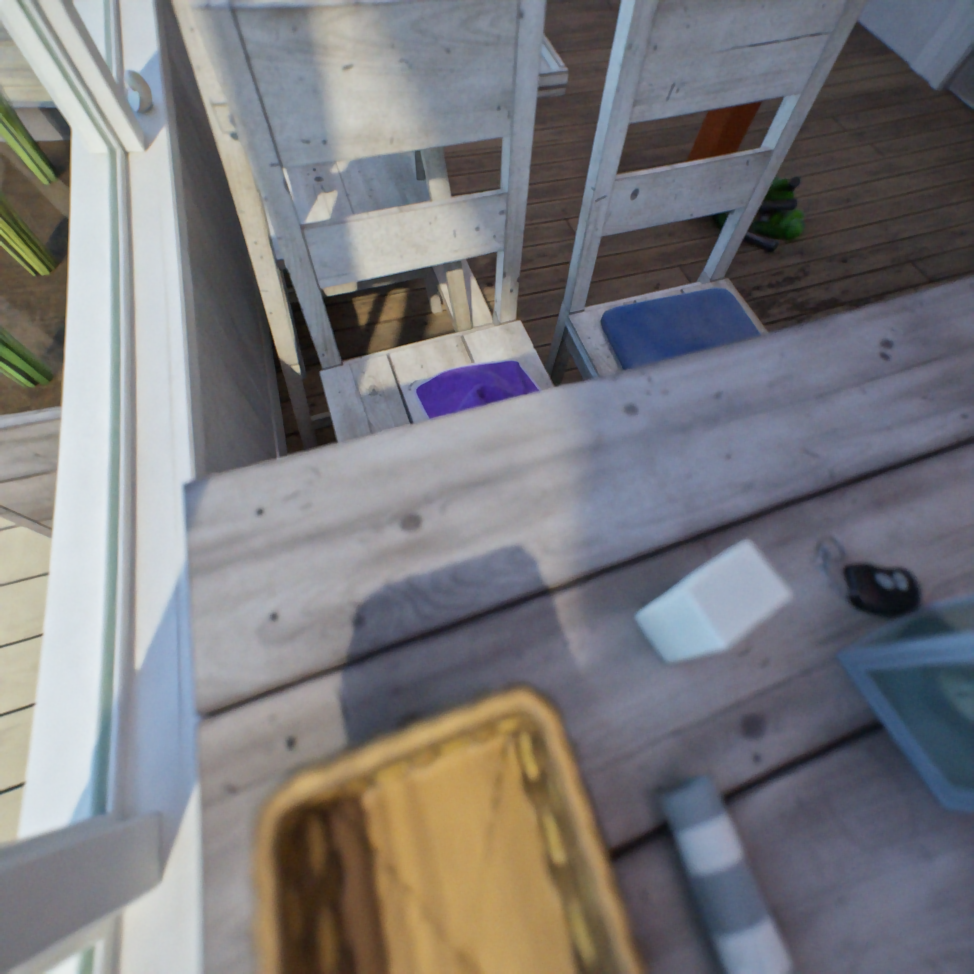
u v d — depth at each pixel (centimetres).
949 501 45.6
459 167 189.4
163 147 84.9
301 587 36.9
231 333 102.2
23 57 190.7
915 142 221.5
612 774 33.1
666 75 66.7
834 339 53.9
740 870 28.4
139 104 86.6
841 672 37.6
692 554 41.0
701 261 177.3
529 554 39.6
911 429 49.0
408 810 27.3
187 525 38.2
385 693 34.1
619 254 174.7
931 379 52.3
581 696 35.2
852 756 35.0
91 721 46.5
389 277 134.6
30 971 33.1
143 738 46.2
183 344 67.1
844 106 231.6
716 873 28.3
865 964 30.1
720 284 102.1
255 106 53.2
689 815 29.5
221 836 29.9
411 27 53.5
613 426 46.1
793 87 75.6
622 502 42.5
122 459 57.1
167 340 67.1
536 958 25.0
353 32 52.0
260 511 39.2
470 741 27.8
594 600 38.5
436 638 36.1
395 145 61.4
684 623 31.4
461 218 72.4
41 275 95.7
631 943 20.6
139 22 100.4
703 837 28.9
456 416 45.1
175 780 45.0
